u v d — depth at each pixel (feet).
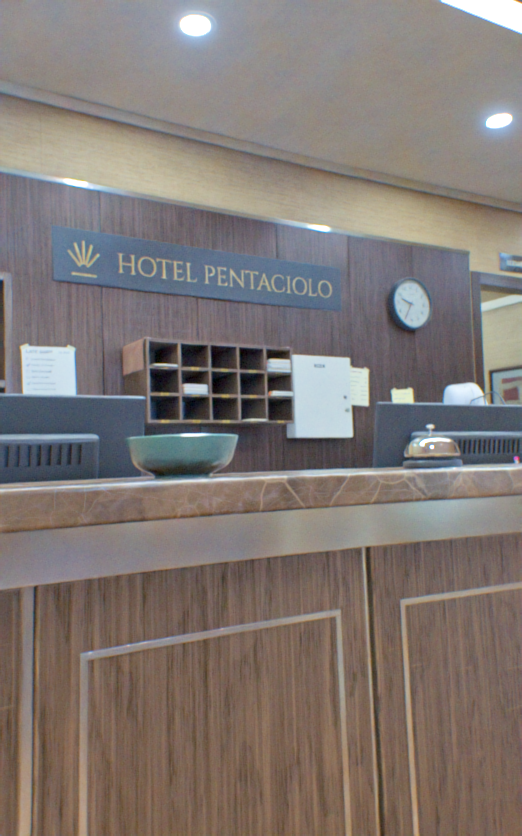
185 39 9.183
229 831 2.713
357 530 3.108
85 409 3.561
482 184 14.288
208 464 2.808
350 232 13.007
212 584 2.752
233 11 8.666
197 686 2.689
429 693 3.259
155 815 2.573
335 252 12.820
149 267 10.900
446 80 10.377
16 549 2.377
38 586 2.425
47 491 2.200
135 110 10.908
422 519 3.305
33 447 3.377
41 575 2.412
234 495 2.530
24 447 3.356
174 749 2.626
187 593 2.696
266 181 12.247
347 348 12.794
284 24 8.942
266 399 10.792
